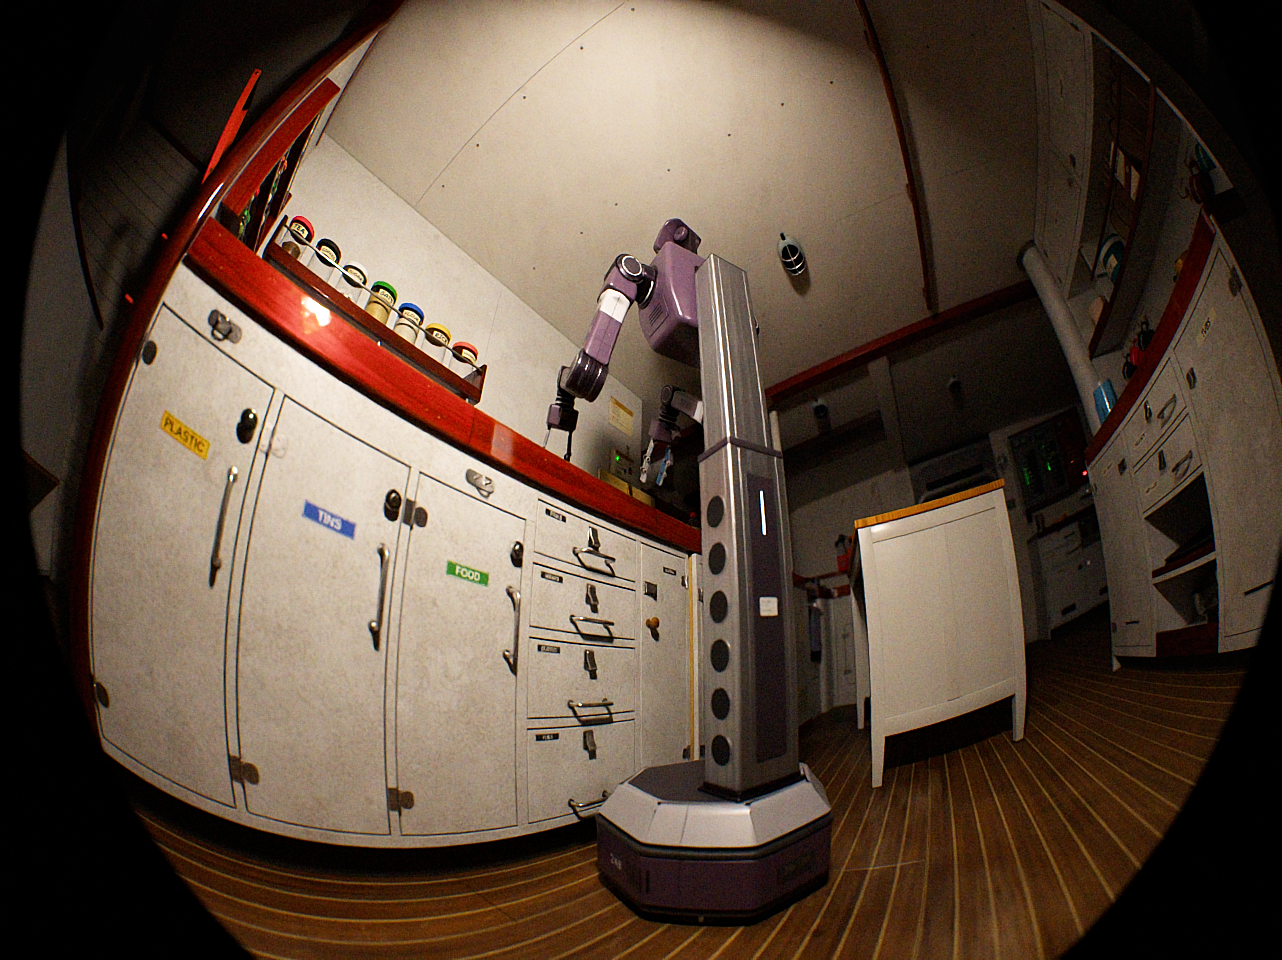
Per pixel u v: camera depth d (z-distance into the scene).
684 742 1.205
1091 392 1.258
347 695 0.475
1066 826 0.214
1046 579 2.362
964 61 1.034
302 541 0.504
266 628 0.392
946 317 2.175
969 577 1.135
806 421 3.139
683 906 0.423
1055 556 2.375
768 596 0.781
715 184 1.629
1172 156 0.365
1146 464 0.644
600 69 1.226
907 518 1.328
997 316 2.181
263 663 0.363
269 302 0.508
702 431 2.966
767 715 0.665
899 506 3.907
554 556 1.011
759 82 1.280
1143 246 0.690
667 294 1.201
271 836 0.215
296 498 0.515
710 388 1.025
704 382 1.055
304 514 0.521
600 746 0.916
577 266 1.891
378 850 0.383
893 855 0.498
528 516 0.977
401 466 0.724
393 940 0.189
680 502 3.761
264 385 0.497
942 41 1.002
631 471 2.325
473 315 1.701
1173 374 0.460
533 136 1.391
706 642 0.783
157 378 0.294
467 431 0.867
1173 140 0.323
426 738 0.567
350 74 0.889
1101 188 0.873
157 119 0.534
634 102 1.337
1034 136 1.165
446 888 0.409
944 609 1.131
